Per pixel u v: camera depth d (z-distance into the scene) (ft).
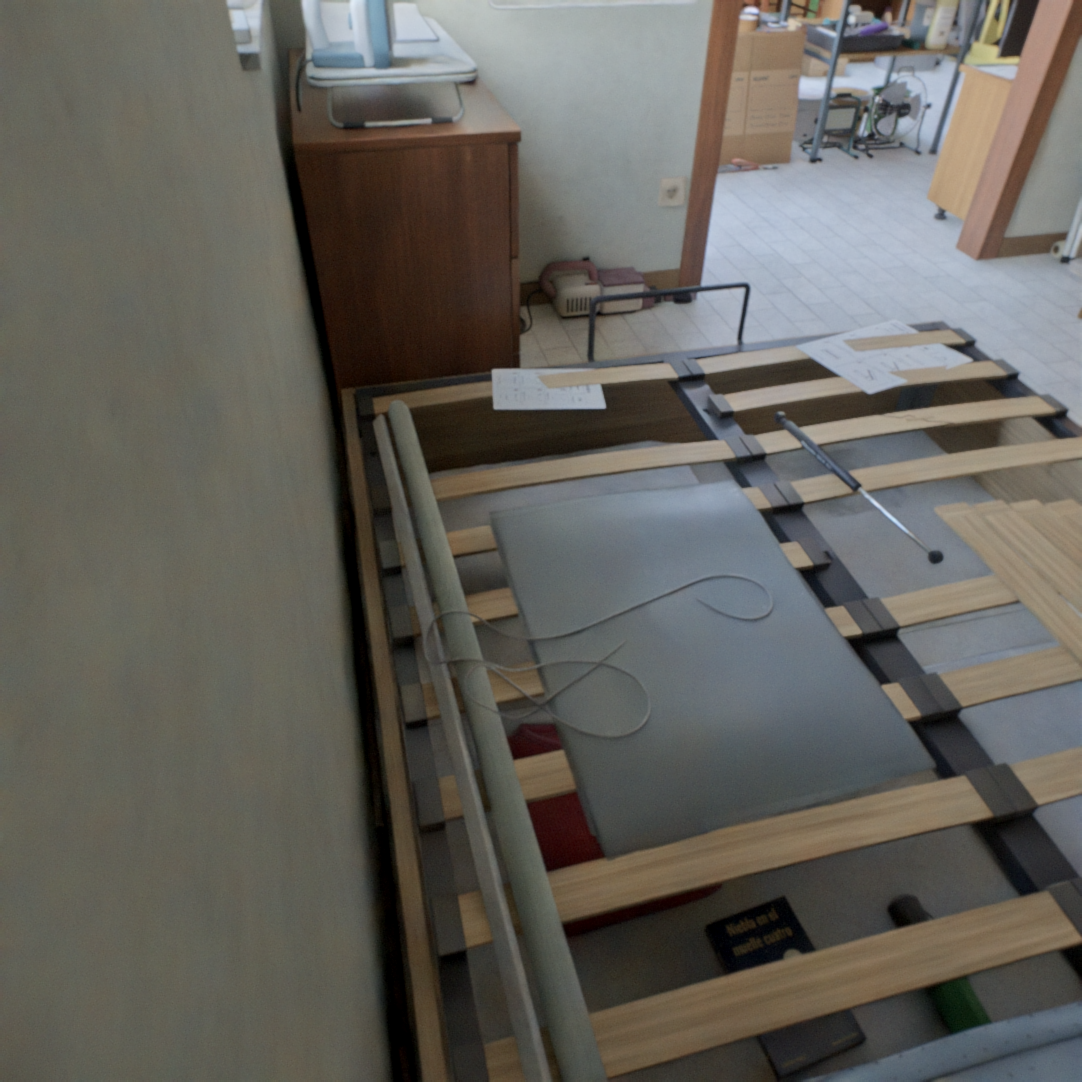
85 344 0.795
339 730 2.798
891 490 5.986
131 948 0.674
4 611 0.547
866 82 16.034
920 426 4.936
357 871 2.658
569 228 8.146
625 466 4.601
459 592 3.713
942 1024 3.331
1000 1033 2.004
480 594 3.843
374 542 4.610
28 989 0.502
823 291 8.896
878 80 16.169
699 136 7.829
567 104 7.392
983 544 4.113
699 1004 2.518
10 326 0.627
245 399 1.806
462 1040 2.498
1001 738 4.302
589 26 7.028
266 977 1.141
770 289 8.918
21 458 0.610
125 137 1.085
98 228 0.898
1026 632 4.951
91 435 0.771
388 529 4.277
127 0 1.231
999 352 7.918
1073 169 9.121
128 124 1.114
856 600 3.928
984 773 3.158
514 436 5.910
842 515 5.764
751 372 6.057
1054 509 4.342
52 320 0.717
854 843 2.923
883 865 3.835
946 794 3.092
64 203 0.798
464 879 3.761
